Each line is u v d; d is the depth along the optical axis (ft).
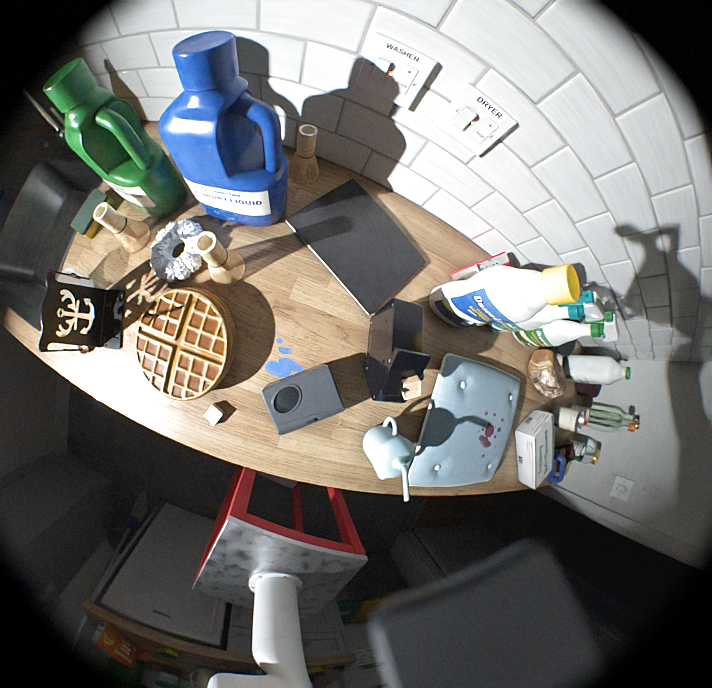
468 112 0.579
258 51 0.462
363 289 1.258
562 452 1.959
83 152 0.311
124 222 0.714
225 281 1.024
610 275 0.978
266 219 1.042
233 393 1.098
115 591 0.877
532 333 1.448
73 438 2.497
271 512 3.894
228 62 0.271
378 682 1.342
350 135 0.964
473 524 5.400
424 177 1.128
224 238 1.067
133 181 0.583
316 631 1.797
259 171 0.737
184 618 1.168
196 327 0.934
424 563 3.621
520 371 1.709
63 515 1.200
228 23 0.286
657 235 0.477
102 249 0.816
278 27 0.350
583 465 1.906
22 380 1.286
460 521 5.368
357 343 1.286
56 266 0.670
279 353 1.168
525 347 1.728
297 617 0.791
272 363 1.156
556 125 0.450
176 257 0.988
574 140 0.455
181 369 0.908
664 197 0.308
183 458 3.415
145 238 0.917
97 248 0.800
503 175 0.858
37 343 0.627
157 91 0.567
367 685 1.270
